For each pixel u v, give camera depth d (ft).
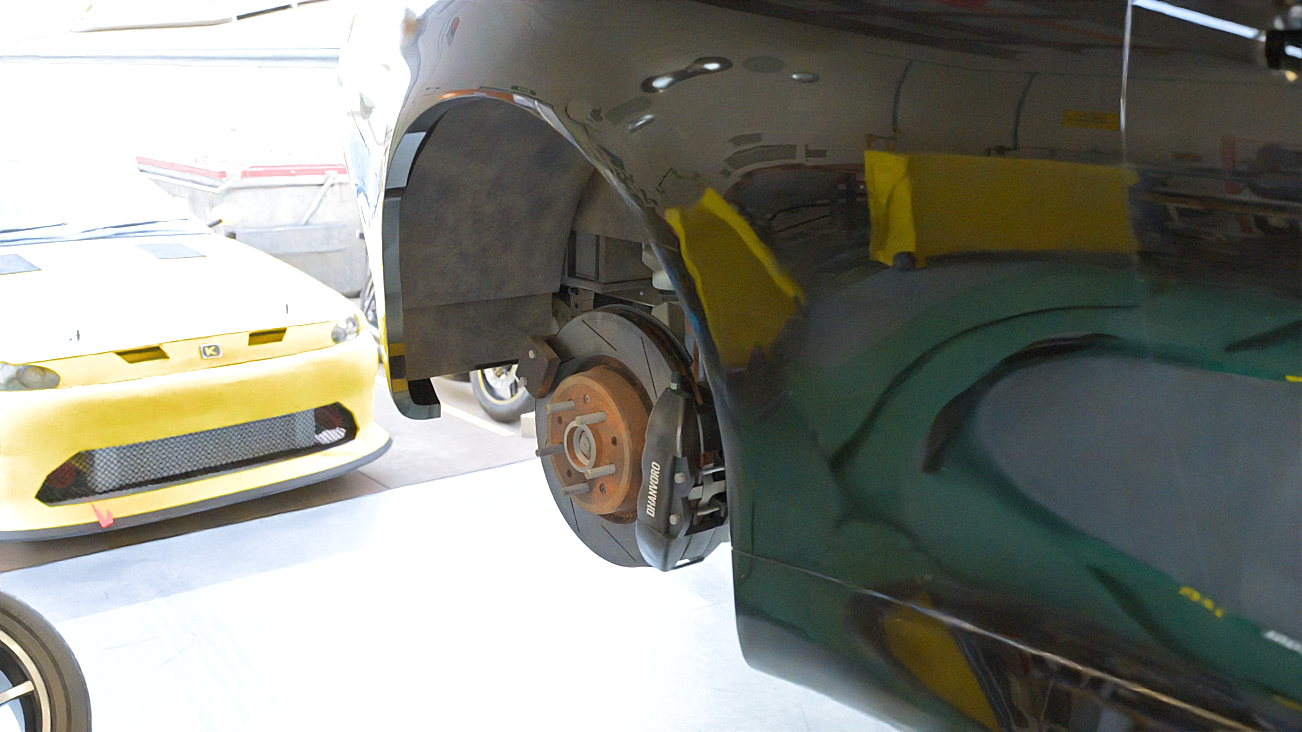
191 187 28.165
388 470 17.139
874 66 3.214
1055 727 3.223
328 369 15.414
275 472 14.998
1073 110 2.823
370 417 16.582
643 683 11.289
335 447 15.817
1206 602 2.926
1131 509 3.006
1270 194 2.498
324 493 16.139
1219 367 2.677
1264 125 2.490
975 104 3.006
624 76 3.893
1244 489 2.738
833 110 3.320
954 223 3.108
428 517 15.374
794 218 3.487
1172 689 3.018
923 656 3.511
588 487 5.156
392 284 5.730
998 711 3.339
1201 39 2.578
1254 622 2.818
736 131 3.583
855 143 3.282
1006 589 3.319
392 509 15.623
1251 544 2.771
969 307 3.148
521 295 6.437
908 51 3.139
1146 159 2.677
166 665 11.390
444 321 6.230
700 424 4.701
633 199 3.899
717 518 4.945
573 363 5.327
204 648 11.745
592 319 5.177
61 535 13.291
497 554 14.244
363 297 23.940
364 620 12.438
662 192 3.811
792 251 3.521
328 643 11.917
